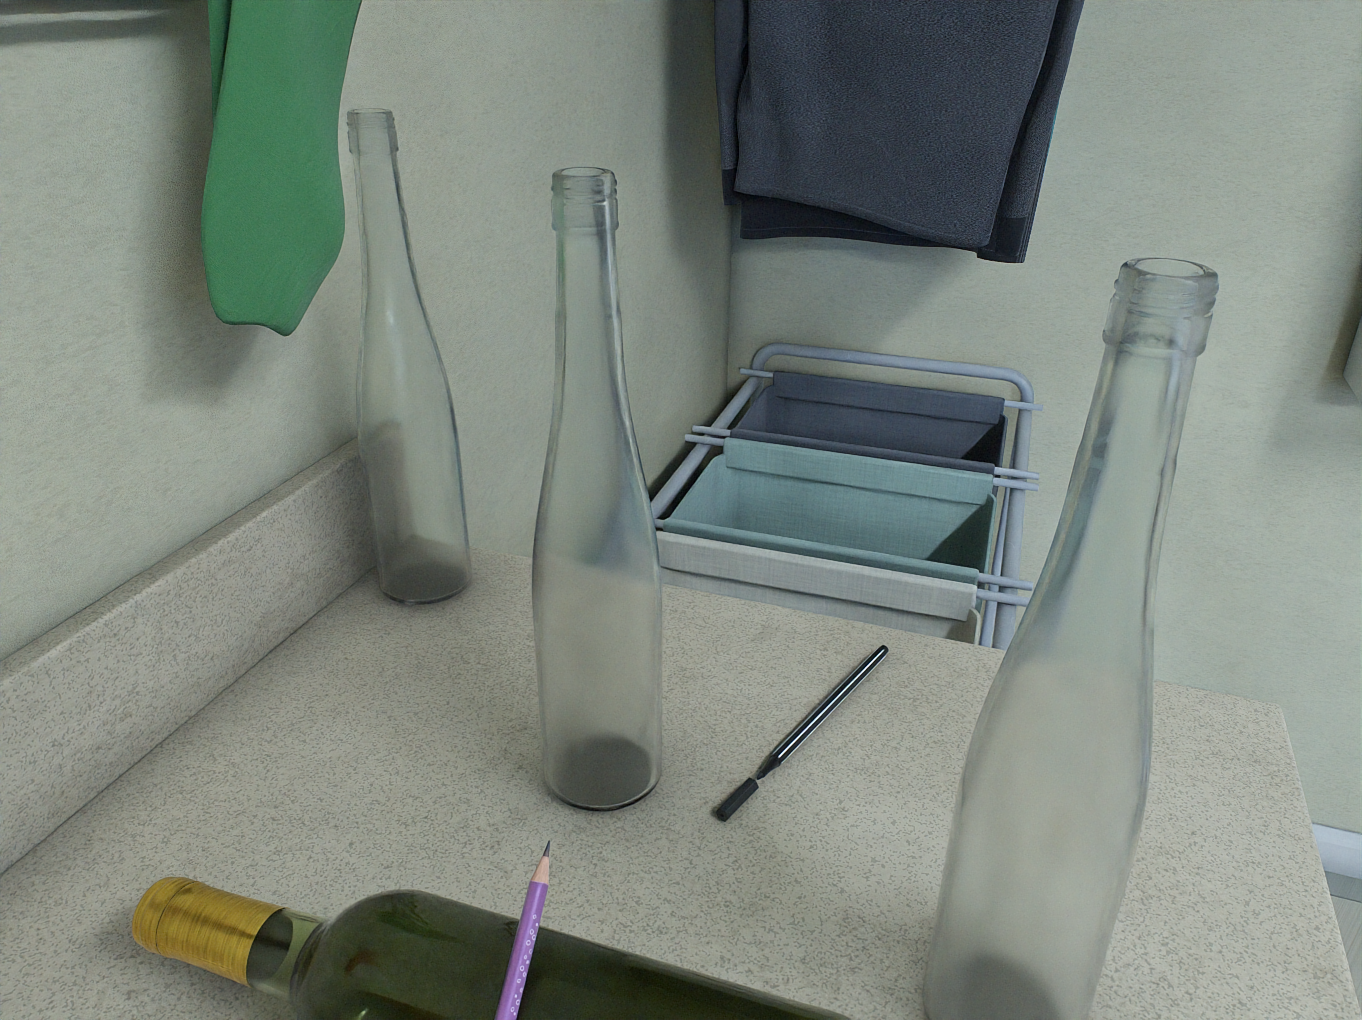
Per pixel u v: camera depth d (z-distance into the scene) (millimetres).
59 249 506
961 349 1544
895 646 690
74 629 534
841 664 672
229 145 500
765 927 487
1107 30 1307
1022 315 1493
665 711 628
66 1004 448
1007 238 1083
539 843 532
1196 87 1301
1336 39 1233
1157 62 1304
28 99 479
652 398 1363
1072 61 1335
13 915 489
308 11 530
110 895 500
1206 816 553
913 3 1029
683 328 1438
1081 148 1374
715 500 1358
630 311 1238
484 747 597
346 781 572
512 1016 361
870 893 505
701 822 546
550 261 1015
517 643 690
